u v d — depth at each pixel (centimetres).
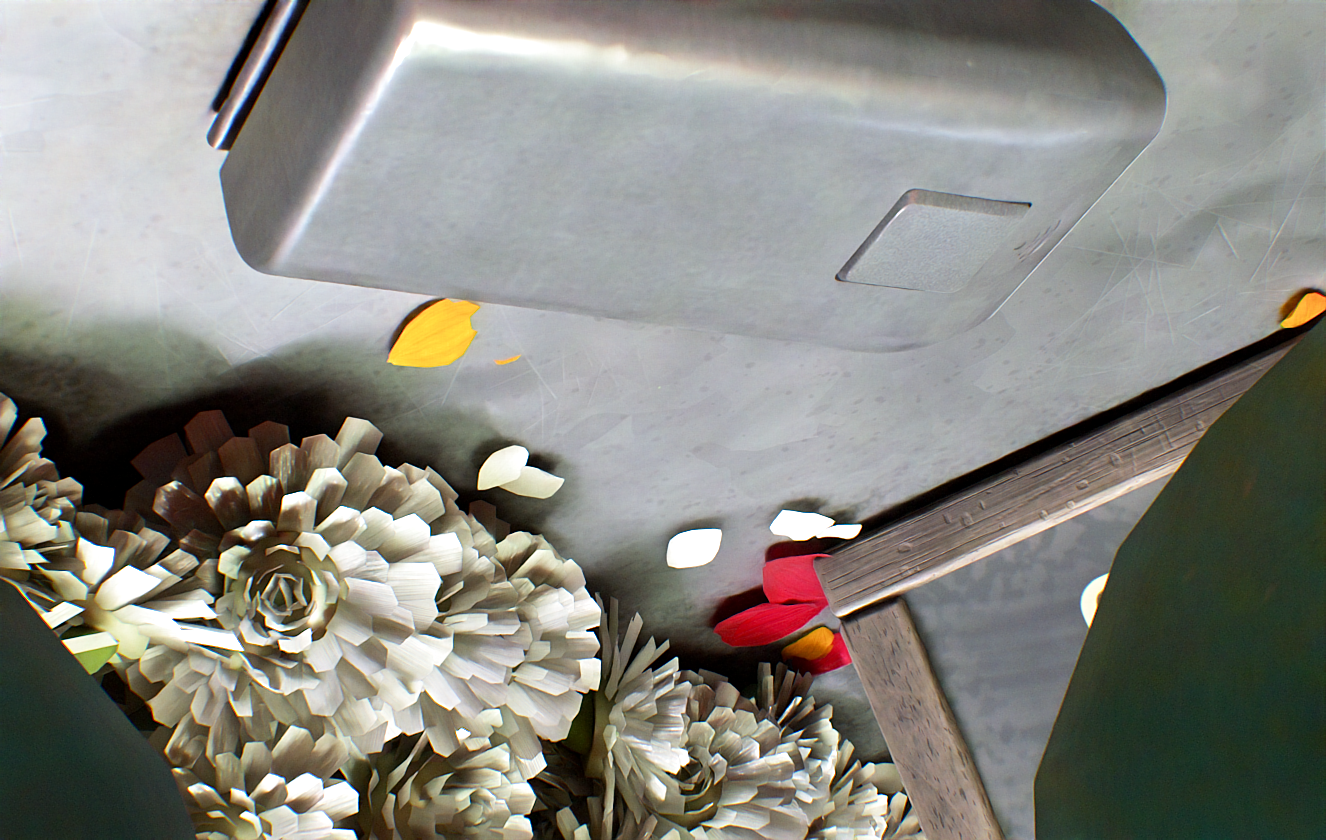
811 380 41.5
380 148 28.4
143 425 37.0
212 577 35.7
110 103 30.9
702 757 46.5
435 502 37.6
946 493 46.4
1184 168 39.3
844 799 51.6
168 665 35.5
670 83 29.0
